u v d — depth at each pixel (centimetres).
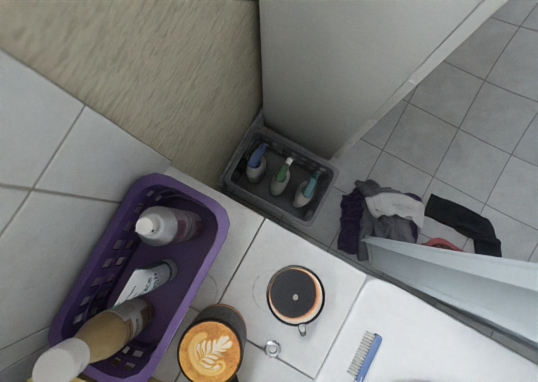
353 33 45.4
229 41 51.9
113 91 31.9
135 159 41.4
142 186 42.9
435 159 108.5
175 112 46.8
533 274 29.7
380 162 108.5
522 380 49.9
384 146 108.9
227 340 41.6
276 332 50.5
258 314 50.7
